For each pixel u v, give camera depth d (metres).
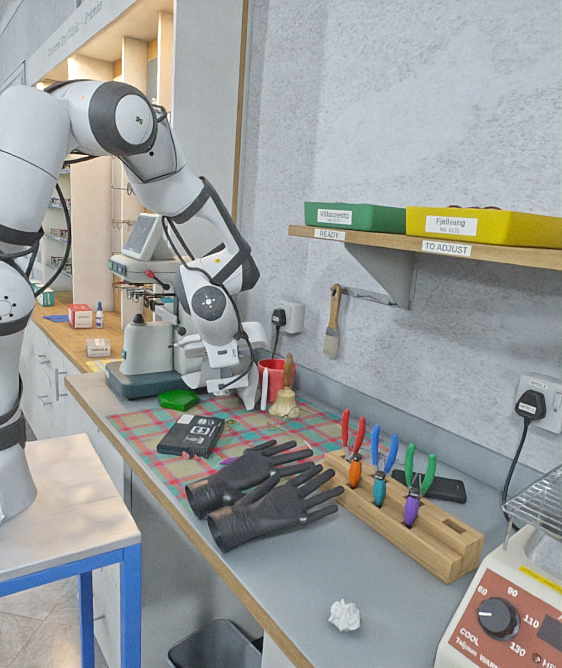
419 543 0.737
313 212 0.971
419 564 0.741
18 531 0.703
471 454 1.015
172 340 1.382
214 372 1.289
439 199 1.046
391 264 1.066
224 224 0.978
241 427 1.173
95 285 2.615
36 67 2.603
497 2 0.909
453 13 0.982
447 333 1.059
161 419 1.181
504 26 0.902
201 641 1.319
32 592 1.745
